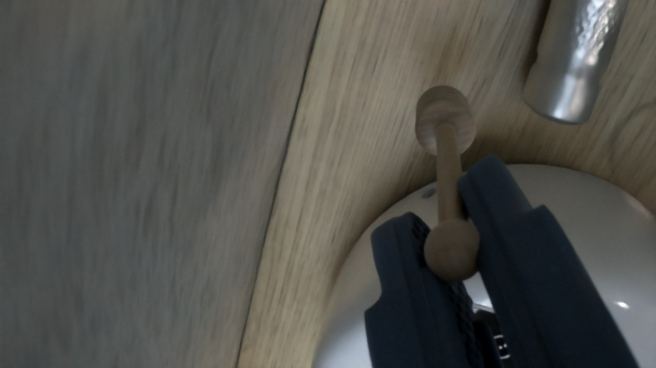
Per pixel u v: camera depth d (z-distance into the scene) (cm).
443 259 9.6
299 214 27.0
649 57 19.9
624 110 21.2
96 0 6.7
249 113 17.1
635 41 19.7
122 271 10.9
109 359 11.5
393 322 9.6
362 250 23.9
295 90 23.2
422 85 22.7
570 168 23.0
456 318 10.5
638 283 16.2
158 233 12.5
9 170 6.0
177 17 9.4
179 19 9.6
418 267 10.3
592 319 6.9
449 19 21.1
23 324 7.4
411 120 23.5
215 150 14.8
